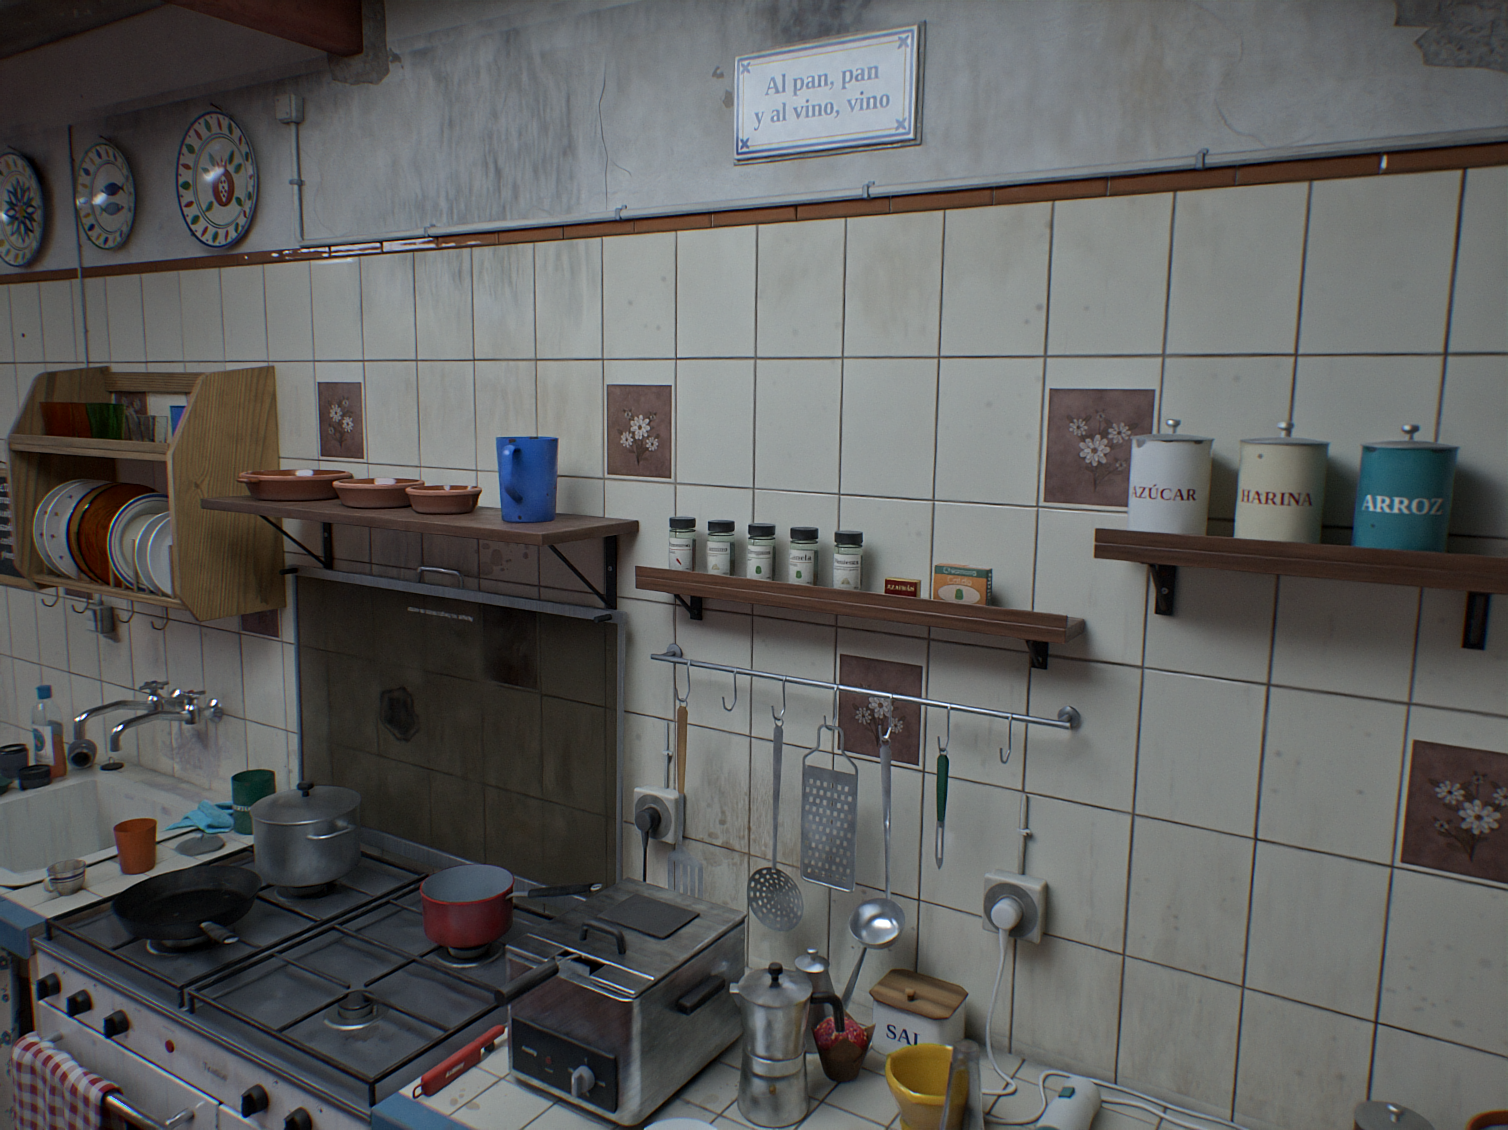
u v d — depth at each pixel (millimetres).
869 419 1652
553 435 1983
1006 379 1535
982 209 1525
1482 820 1298
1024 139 1483
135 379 2627
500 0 1928
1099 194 1437
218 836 2404
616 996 1433
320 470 2275
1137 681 1490
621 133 1827
